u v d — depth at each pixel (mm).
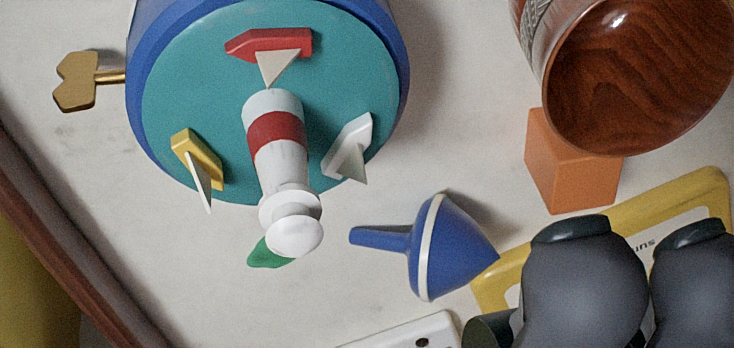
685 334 92
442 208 409
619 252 89
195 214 413
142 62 295
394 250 426
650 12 352
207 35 285
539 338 91
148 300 446
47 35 335
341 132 320
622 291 87
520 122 411
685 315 91
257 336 480
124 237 414
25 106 355
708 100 323
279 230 260
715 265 90
